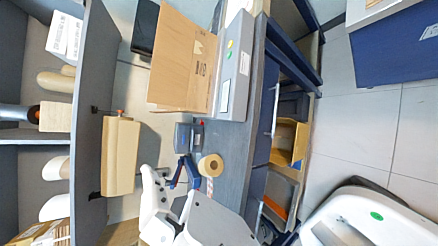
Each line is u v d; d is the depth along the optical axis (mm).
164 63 264
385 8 166
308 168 780
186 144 594
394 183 444
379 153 492
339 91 655
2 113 296
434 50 239
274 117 335
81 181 412
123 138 492
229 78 283
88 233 459
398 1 154
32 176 452
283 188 768
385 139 480
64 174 374
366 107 545
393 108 465
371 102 530
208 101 360
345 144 611
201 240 51
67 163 386
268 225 855
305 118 628
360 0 193
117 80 640
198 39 321
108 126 456
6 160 390
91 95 435
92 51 406
